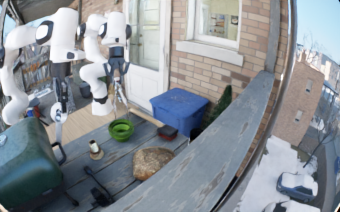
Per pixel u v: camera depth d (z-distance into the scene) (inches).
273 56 38.66
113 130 27.67
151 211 8.69
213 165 12.49
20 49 17.06
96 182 18.98
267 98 24.57
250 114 19.75
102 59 38.63
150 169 19.41
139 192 10.04
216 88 62.39
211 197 9.68
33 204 8.63
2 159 6.81
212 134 16.18
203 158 13.25
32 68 108.21
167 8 60.29
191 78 69.14
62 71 15.14
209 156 13.45
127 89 105.31
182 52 66.99
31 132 12.26
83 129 37.37
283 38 35.98
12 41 11.60
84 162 21.89
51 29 12.51
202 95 68.47
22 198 6.89
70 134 34.98
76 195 16.11
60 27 12.73
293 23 37.03
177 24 62.55
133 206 8.91
